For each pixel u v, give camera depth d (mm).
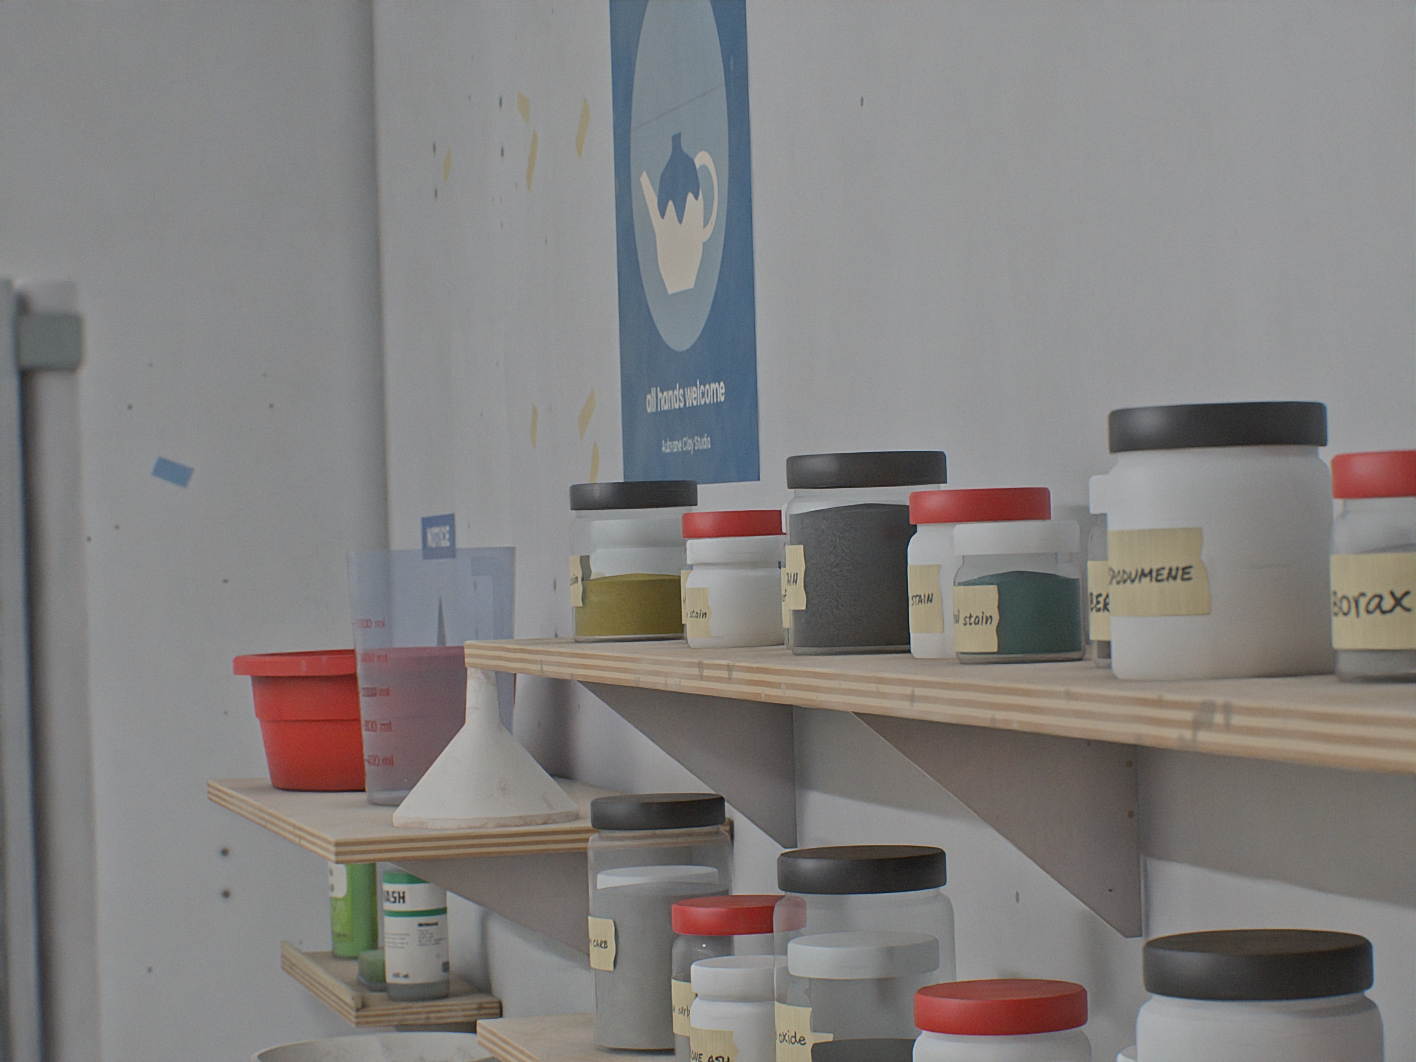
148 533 3948
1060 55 1856
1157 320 1736
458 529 3591
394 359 3941
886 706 1499
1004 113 1944
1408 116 1460
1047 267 1885
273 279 3989
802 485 1799
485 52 3376
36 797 780
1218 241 1658
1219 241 1657
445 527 3656
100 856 3929
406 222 3837
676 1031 2167
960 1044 1665
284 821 2732
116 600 3938
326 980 3575
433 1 3637
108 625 3935
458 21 3506
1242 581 1304
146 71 3955
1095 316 1818
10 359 771
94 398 3935
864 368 2213
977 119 1988
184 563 3958
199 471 3964
